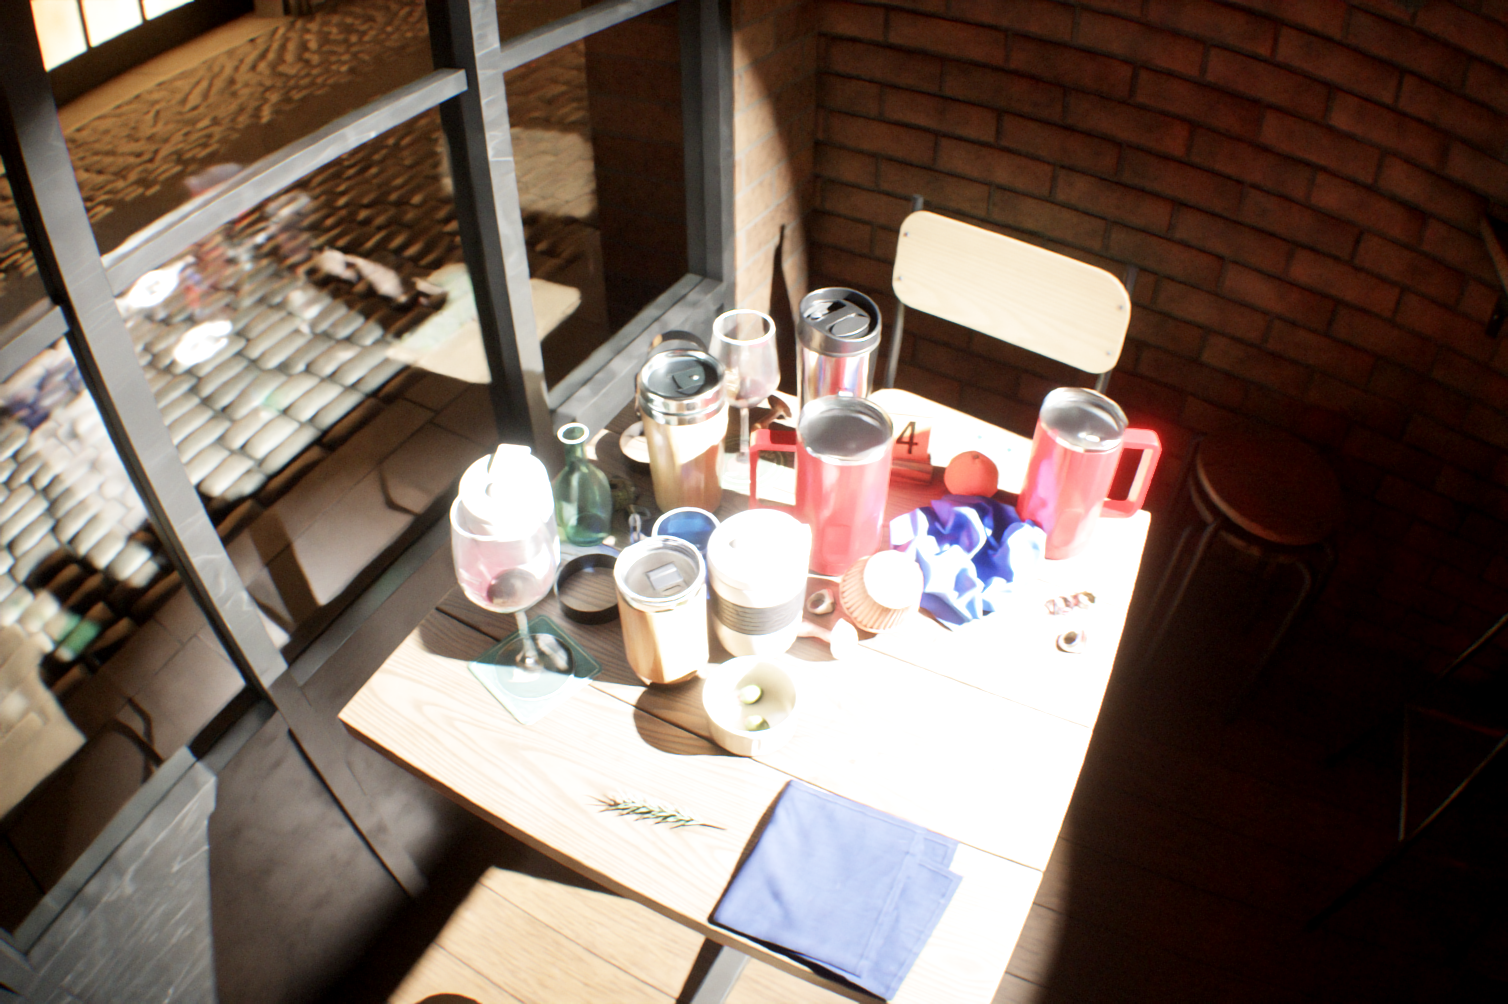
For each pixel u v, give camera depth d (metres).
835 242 1.866
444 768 0.768
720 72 1.371
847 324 0.929
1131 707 1.651
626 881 0.693
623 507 1.002
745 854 0.711
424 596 1.201
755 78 1.464
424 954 1.317
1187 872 1.379
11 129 0.501
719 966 1.279
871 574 0.832
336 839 1.165
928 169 1.659
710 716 0.764
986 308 1.474
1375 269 1.275
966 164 1.610
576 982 1.296
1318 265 1.339
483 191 1.043
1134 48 1.306
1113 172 1.465
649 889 0.688
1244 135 1.288
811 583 0.924
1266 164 1.294
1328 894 1.295
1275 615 1.791
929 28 1.477
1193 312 1.535
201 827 0.917
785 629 0.819
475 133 0.992
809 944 0.644
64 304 0.613
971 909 0.665
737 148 1.497
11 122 0.494
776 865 0.698
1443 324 1.243
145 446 0.721
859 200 1.776
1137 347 1.643
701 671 0.841
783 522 0.808
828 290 0.956
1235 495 1.369
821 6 1.551
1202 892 1.346
